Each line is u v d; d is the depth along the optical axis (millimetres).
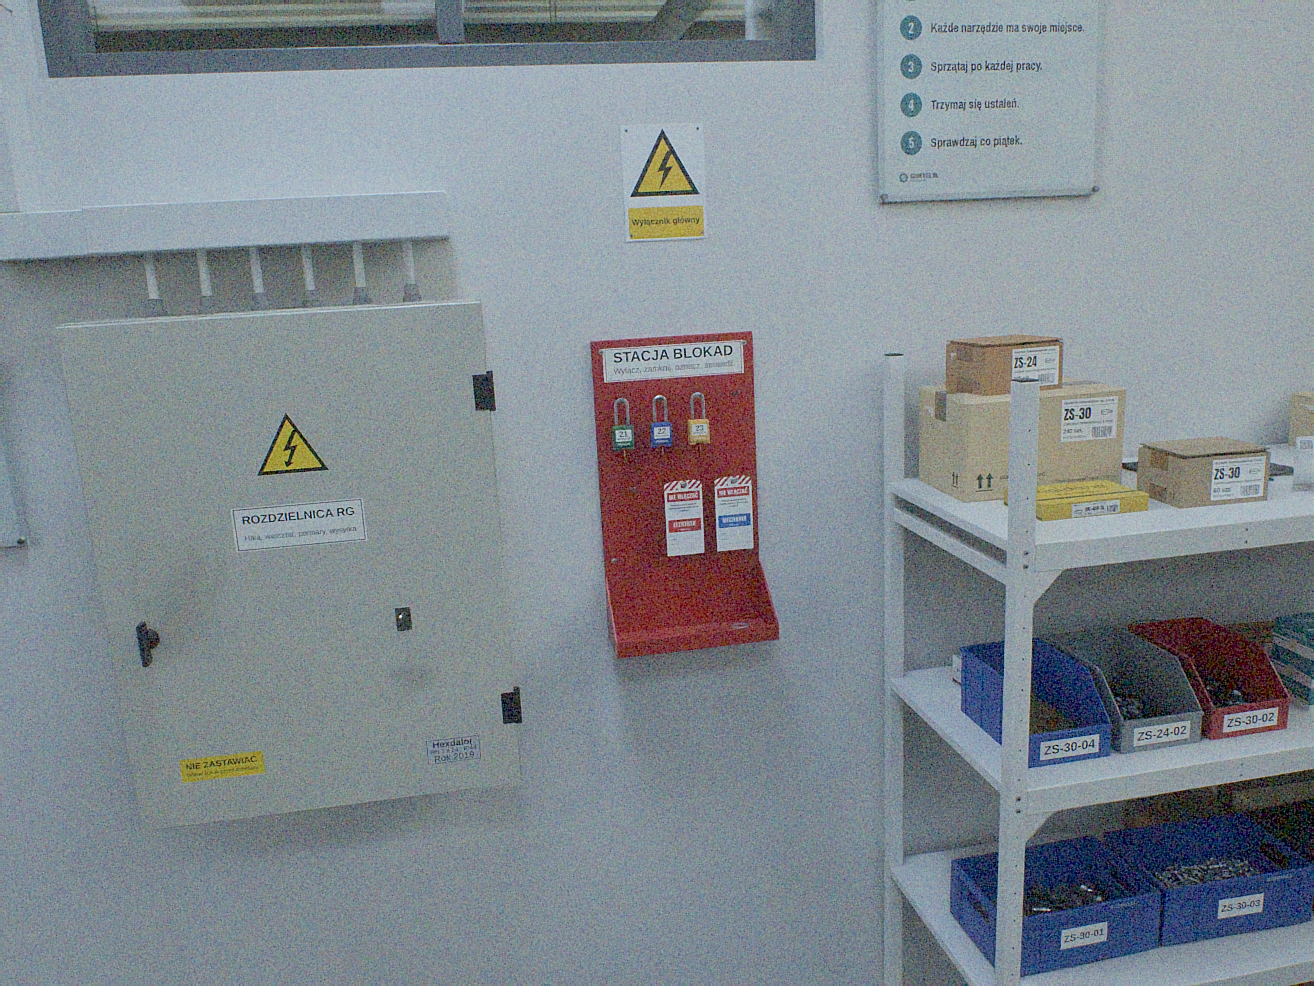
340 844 1971
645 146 1812
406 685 1704
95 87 1637
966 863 1959
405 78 1719
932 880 2097
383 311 1578
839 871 2188
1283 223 2073
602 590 1964
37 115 1630
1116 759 1692
